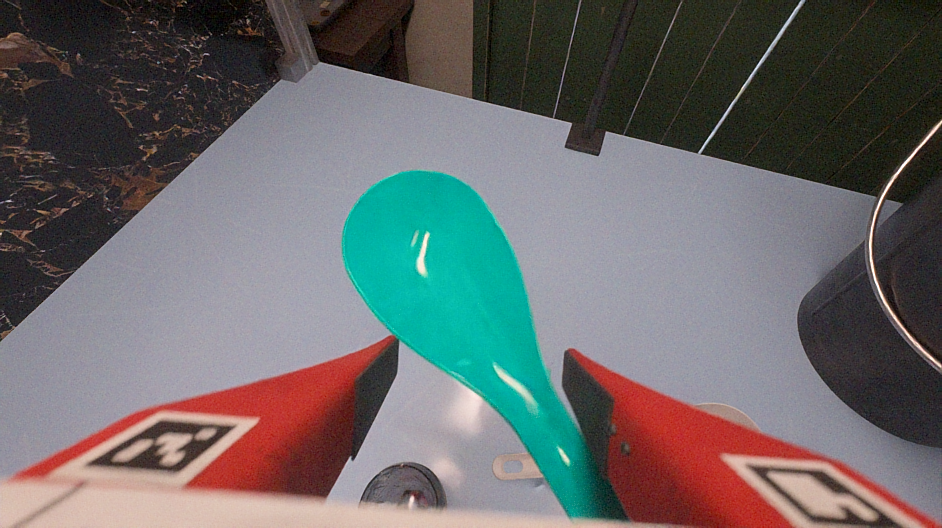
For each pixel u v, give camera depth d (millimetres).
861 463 408
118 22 483
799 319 489
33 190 455
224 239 552
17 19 401
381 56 1158
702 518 58
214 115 646
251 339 473
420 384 447
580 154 654
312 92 736
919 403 363
